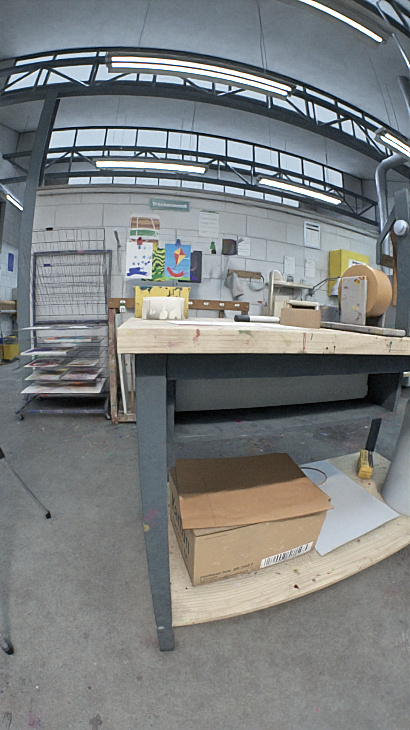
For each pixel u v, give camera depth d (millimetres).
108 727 239
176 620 476
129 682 385
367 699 257
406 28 772
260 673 420
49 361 2247
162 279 2269
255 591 562
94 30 1681
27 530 901
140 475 364
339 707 262
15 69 1611
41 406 2366
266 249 2776
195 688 383
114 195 2333
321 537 742
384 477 1039
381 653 388
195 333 314
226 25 1678
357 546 674
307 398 543
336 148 4040
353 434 1959
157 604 436
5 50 1565
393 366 438
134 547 916
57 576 713
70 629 520
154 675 417
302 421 474
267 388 516
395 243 521
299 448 1775
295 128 3587
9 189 4287
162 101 3126
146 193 2383
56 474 1350
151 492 373
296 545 656
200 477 765
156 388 344
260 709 308
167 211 2480
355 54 1635
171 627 467
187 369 353
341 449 1728
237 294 2664
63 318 2480
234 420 479
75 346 2563
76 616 573
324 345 356
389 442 1771
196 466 826
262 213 2680
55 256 2338
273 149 5255
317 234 2854
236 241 2161
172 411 397
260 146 5197
